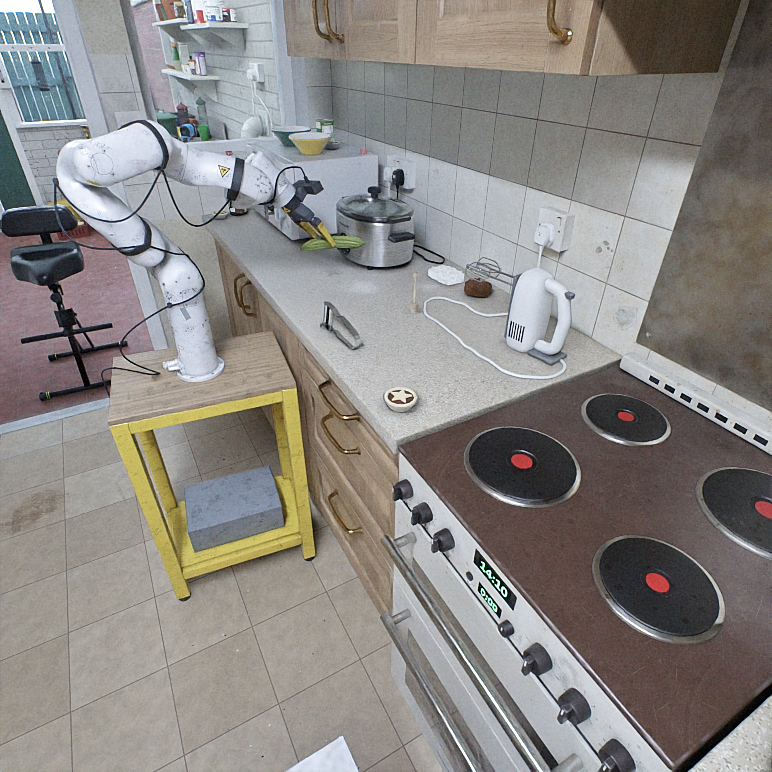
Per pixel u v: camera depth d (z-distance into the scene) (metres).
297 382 1.529
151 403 1.242
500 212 1.371
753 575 0.676
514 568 0.683
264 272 1.539
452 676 0.952
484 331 1.232
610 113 1.013
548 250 1.256
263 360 1.413
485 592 0.752
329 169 1.684
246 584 1.666
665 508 0.773
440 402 0.987
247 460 2.160
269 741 1.293
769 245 0.826
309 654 1.477
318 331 1.227
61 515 1.903
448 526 0.805
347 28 1.203
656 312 1.038
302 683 1.410
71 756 1.263
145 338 3.041
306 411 1.527
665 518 0.756
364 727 1.320
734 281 0.889
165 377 1.339
